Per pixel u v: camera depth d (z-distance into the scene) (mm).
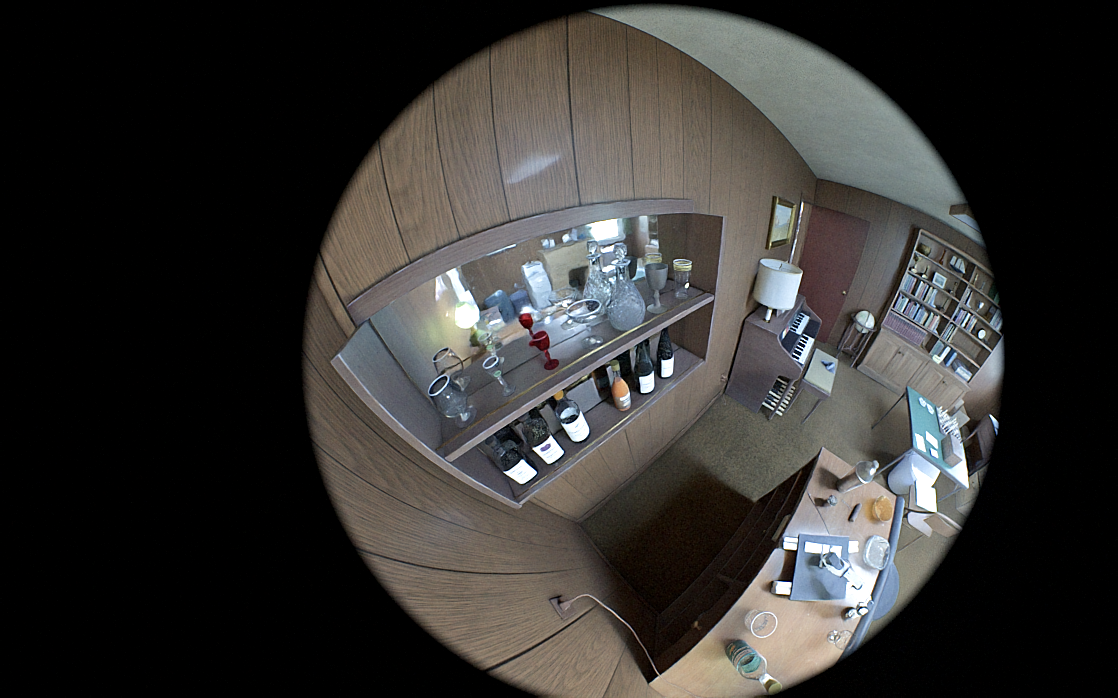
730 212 906
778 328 1563
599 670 181
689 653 271
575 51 173
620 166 458
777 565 452
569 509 1140
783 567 442
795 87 341
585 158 388
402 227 195
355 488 92
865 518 475
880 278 1870
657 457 1756
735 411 2109
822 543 440
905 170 507
